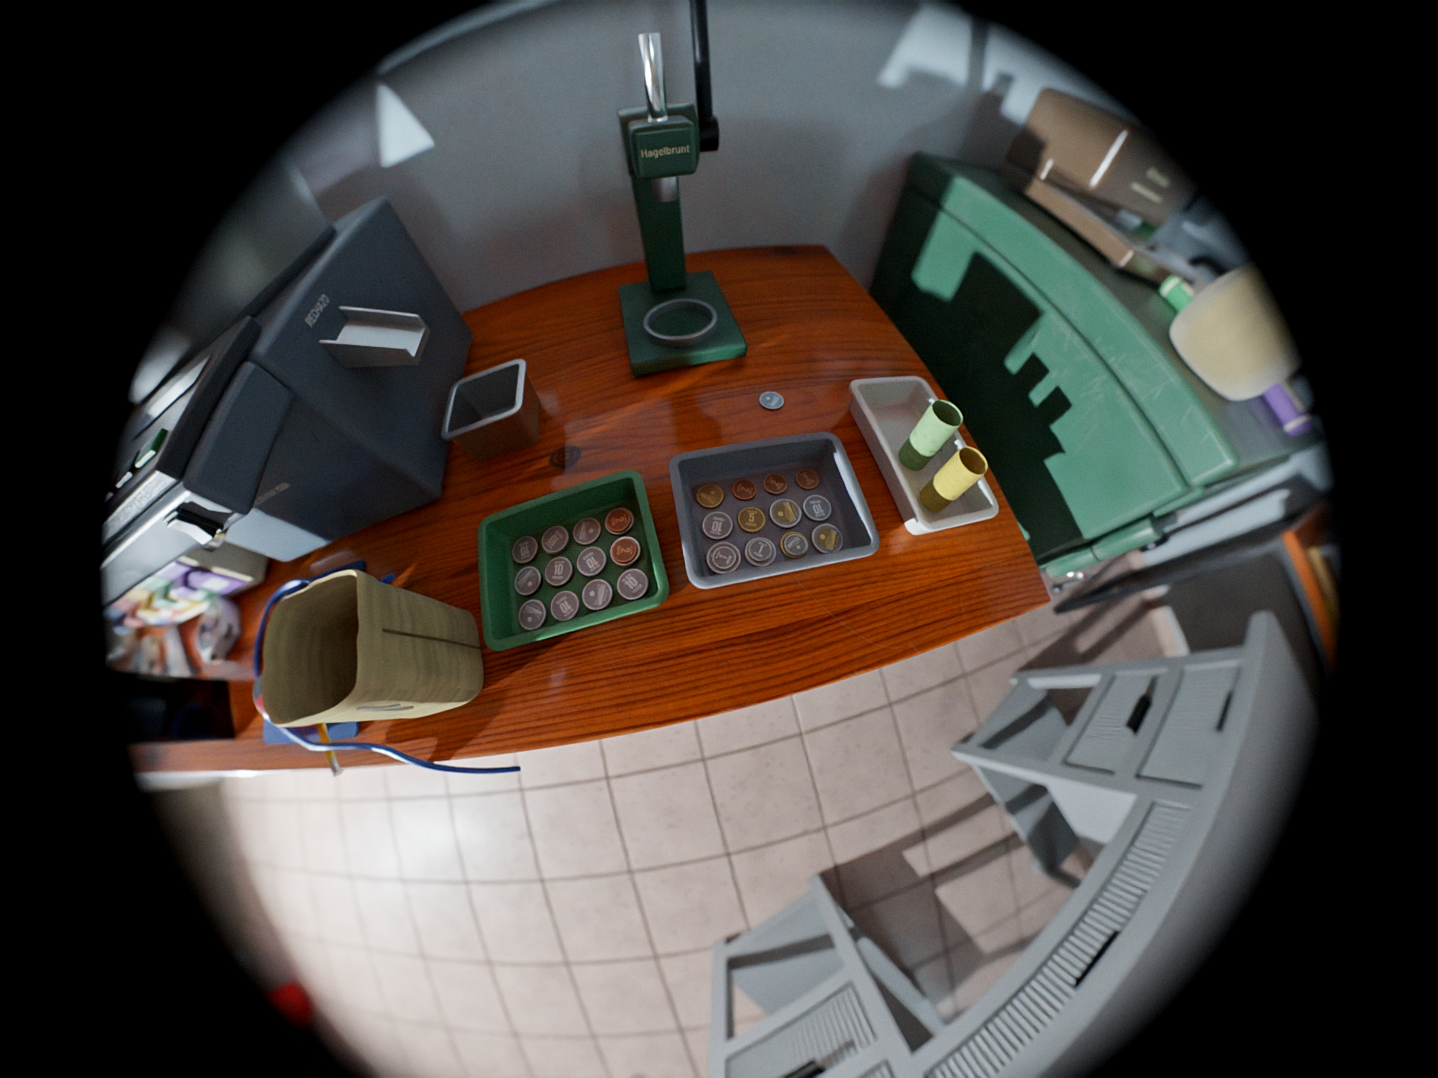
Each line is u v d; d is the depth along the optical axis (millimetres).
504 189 258
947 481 229
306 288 119
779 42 172
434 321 259
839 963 659
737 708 226
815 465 276
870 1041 307
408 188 214
